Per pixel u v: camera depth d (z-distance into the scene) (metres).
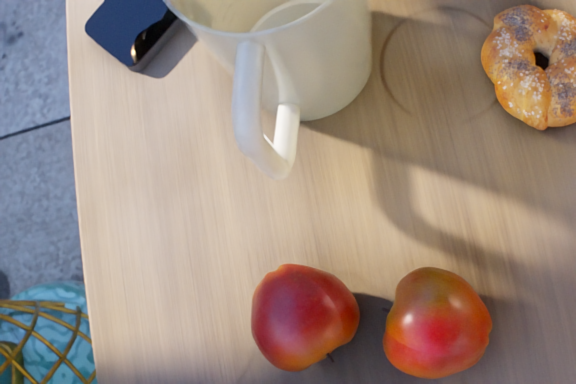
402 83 0.461
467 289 0.370
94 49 0.521
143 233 0.475
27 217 1.471
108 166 0.493
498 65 0.428
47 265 1.433
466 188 0.435
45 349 1.193
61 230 1.445
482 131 0.442
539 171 0.428
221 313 0.450
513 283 0.415
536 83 0.413
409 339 0.358
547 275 0.411
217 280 0.456
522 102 0.419
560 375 0.395
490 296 0.416
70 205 1.454
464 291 0.367
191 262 0.463
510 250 0.420
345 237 0.445
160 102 0.497
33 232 1.459
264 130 0.474
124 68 0.511
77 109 0.511
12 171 1.509
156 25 0.499
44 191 1.477
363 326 0.429
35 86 1.551
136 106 0.500
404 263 0.433
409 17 0.472
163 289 0.462
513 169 0.432
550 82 0.419
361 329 0.428
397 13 0.474
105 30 0.508
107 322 0.465
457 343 0.354
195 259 0.462
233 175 0.471
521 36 0.422
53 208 1.462
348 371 0.424
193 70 0.497
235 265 0.456
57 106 1.523
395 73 0.464
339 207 0.450
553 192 0.423
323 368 0.427
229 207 0.466
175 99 0.495
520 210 0.425
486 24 0.459
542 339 0.403
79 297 1.213
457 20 0.464
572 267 0.409
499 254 0.421
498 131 0.440
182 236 0.468
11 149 1.524
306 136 0.467
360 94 0.466
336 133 0.463
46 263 1.434
